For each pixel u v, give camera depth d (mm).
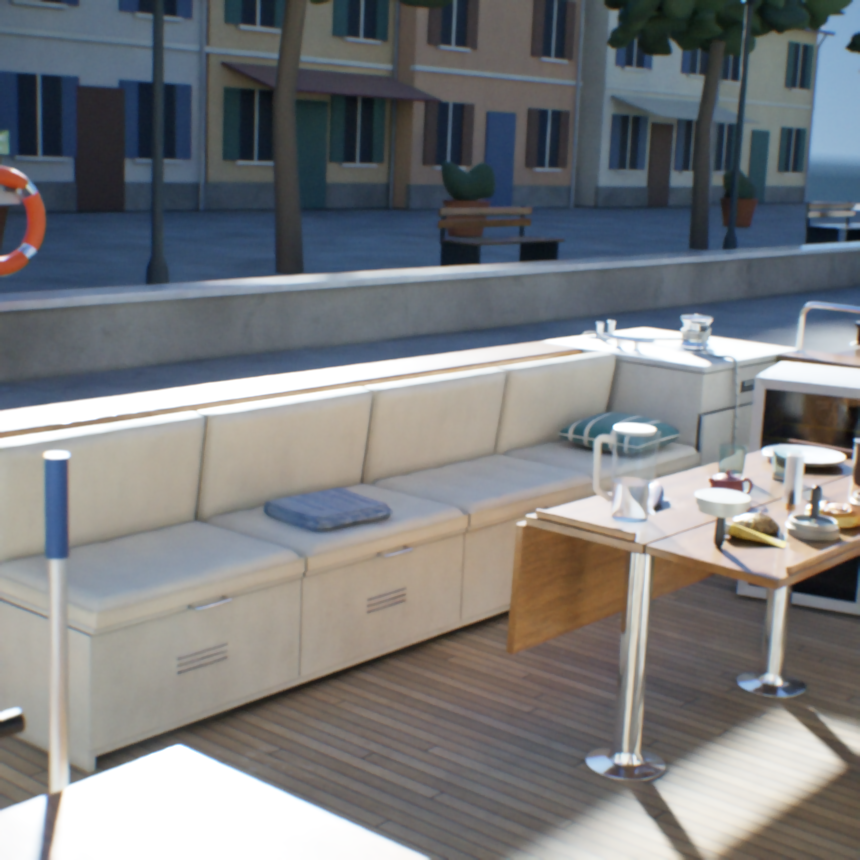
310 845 1681
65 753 1845
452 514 4774
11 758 3856
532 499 5095
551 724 4240
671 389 6034
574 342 6447
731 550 3524
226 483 4582
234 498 4629
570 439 5810
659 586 4376
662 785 3869
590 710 4358
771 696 4525
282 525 4494
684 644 4973
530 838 3542
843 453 4659
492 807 3698
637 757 3953
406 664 4669
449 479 5203
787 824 3677
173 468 4390
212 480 4539
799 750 4135
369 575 4515
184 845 1668
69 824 1706
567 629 4024
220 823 1725
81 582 3851
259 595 4159
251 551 4201
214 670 4069
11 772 3774
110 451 4189
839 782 3936
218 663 4077
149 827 1707
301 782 3791
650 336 6764
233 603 4085
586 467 5481
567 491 5256
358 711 4273
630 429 3691
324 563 4322
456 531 4799
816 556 3448
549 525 3707
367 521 4583
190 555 4145
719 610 5356
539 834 3565
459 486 5114
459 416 5417
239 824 1724
